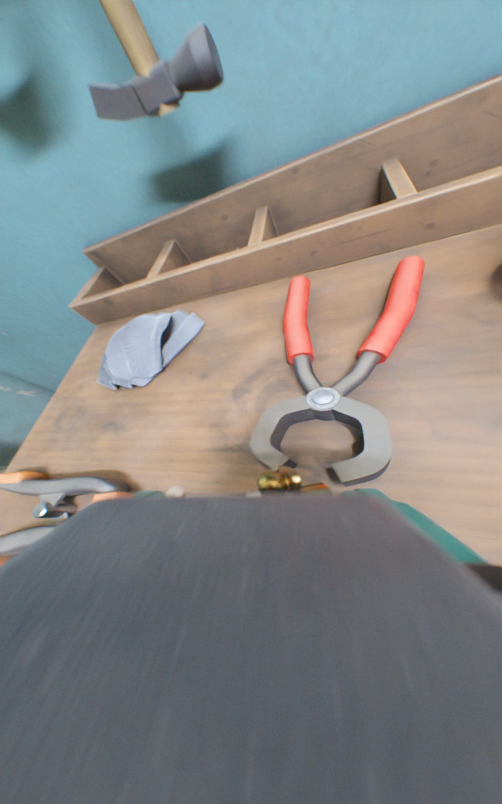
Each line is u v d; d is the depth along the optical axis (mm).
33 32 216
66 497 222
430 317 191
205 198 313
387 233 231
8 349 718
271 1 193
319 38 206
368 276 239
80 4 202
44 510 190
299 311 221
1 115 266
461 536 119
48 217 361
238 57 218
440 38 201
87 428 264
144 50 185
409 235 231
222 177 298
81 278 457
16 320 590
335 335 214
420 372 170
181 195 320
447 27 196
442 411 152
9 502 245
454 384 158
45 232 382
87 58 226
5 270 456
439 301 195
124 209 341
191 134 266
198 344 276
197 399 230
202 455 196
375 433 139
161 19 204
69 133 274
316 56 214
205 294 317
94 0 199
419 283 197
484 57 207
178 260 360
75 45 220
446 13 191
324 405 159
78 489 193
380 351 170
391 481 142
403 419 157
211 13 200
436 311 192
